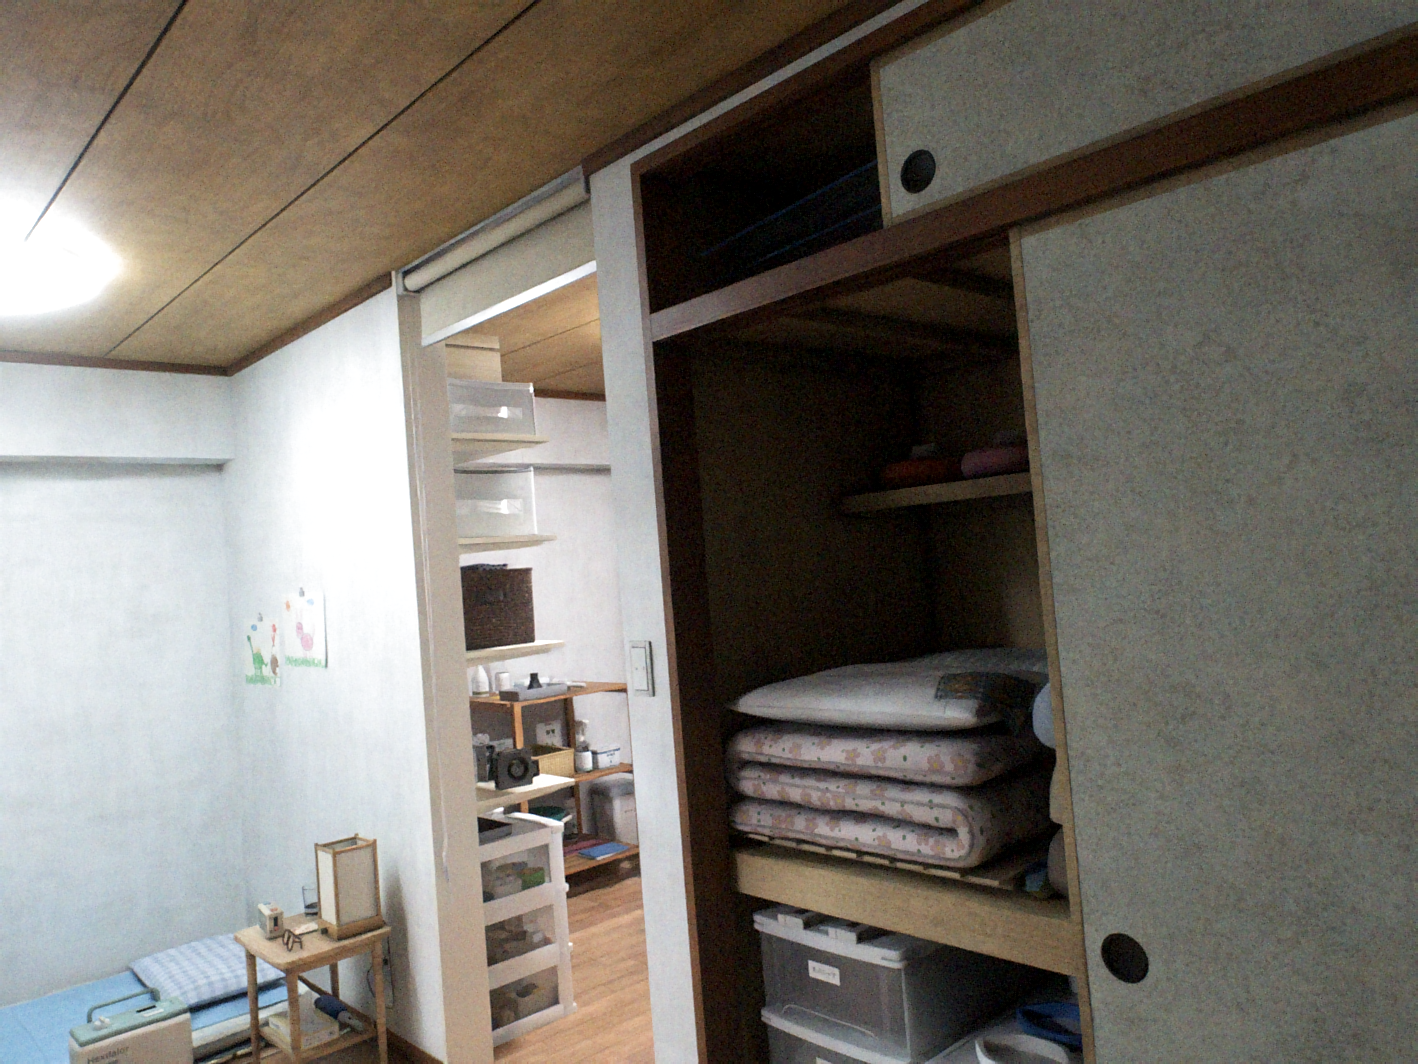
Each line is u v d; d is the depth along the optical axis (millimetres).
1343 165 1290
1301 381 1332
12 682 3770
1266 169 1355
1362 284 1278
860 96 2164
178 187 2365
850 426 2806
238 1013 3387
